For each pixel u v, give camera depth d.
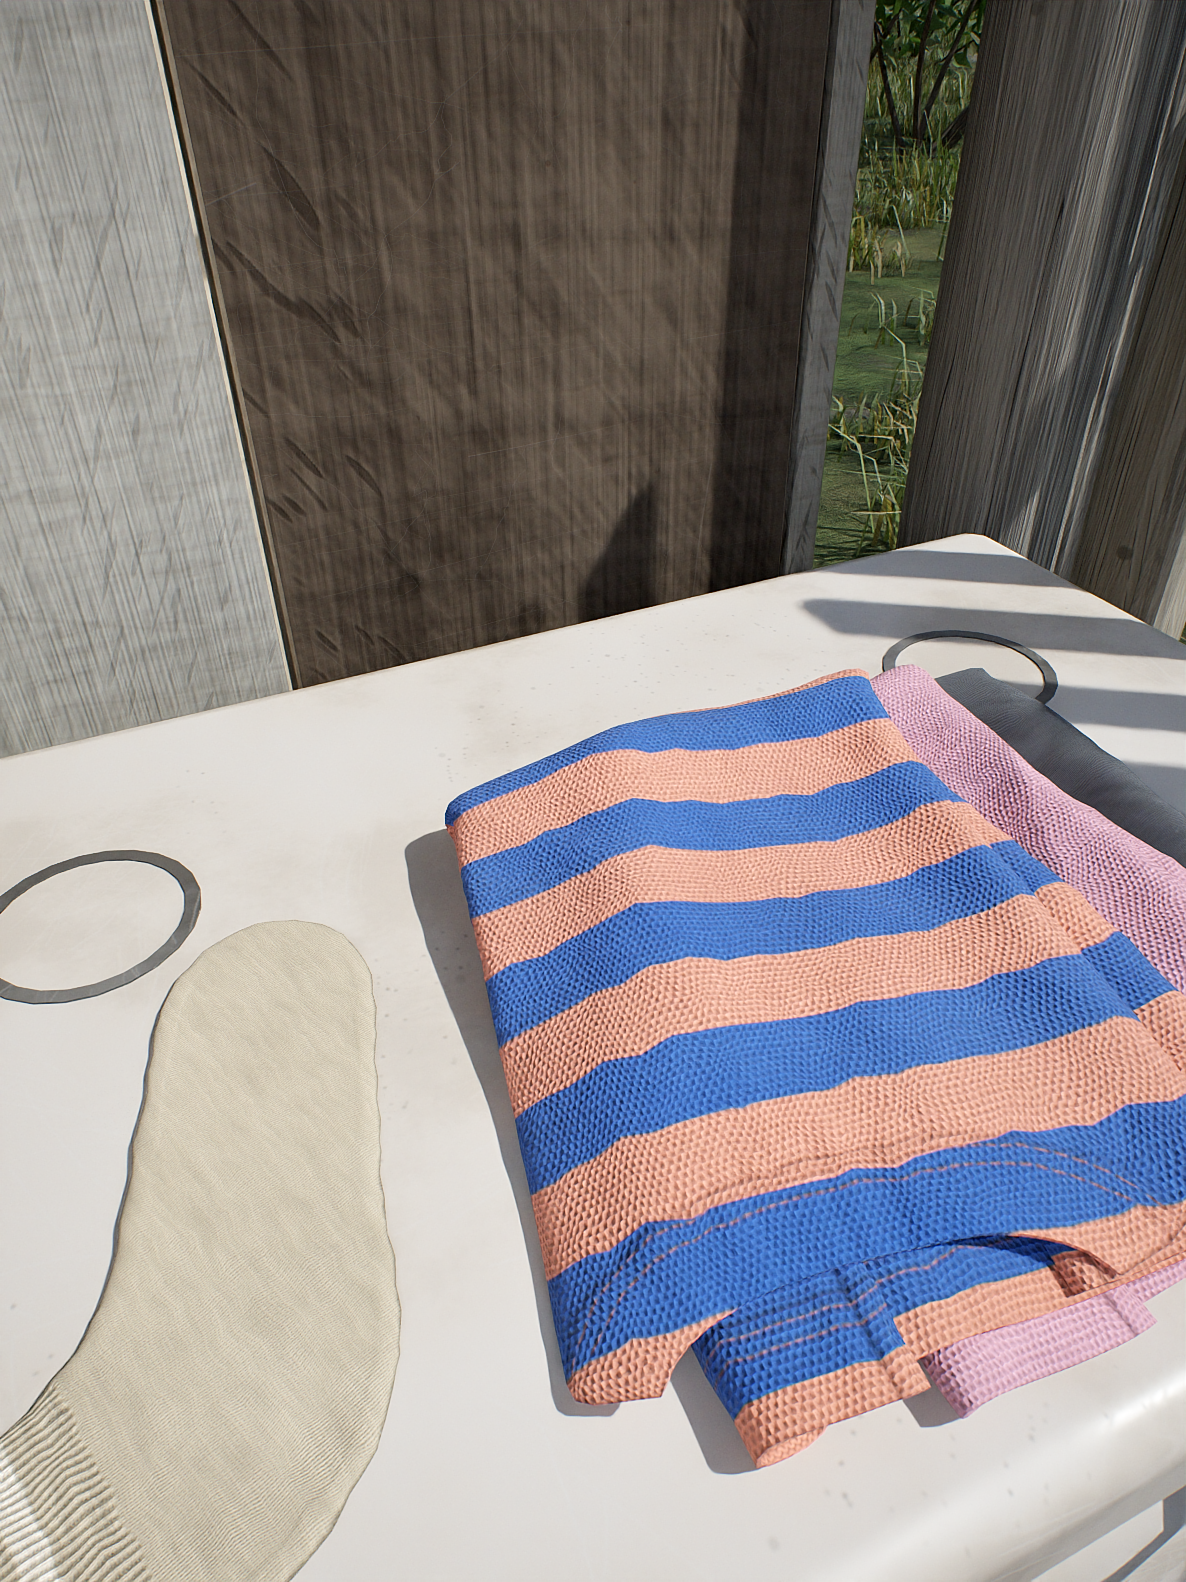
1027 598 0.561
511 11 0.513
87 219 0.487
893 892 0.347
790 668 0.511
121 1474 0.241
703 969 0.315
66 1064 0.334
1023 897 0.331
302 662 0.645
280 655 0.636
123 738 0.476
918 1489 0.238
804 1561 0.227
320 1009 0.345
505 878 0.361
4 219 0.476
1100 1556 0.284
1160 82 0.552
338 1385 0.255
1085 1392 0.253
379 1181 0.297
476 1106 0.319
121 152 0.480
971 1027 0.304
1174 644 0.521
